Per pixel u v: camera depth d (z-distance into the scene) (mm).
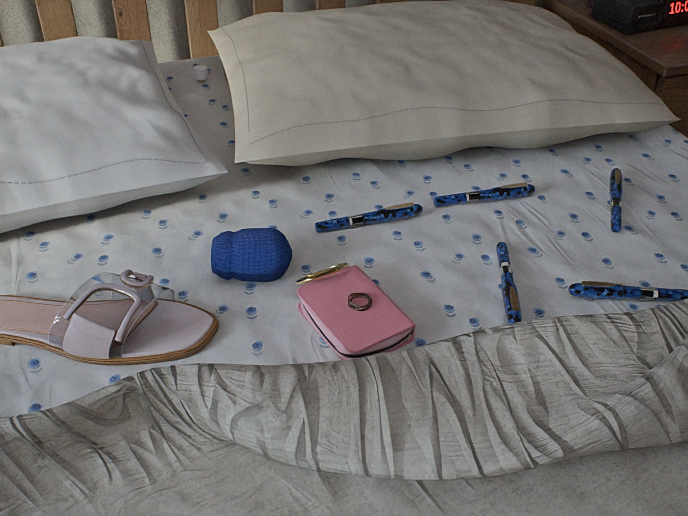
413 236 856
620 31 1356
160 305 737
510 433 545
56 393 656
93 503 545
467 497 558
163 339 698
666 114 974
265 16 1146
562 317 636
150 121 860
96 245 832
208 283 782
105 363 681
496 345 628
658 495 561
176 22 1316
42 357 691
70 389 660
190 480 564
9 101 844
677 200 929
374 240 849
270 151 871
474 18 1079
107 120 849
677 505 554
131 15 1219
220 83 1179
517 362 612
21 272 791
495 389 592
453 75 943
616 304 767
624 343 614
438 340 720
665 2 1335
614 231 867
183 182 837
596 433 526
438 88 919
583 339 617
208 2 1252
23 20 1221
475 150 1021
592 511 549
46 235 845
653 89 1286
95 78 916
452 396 582
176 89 1159
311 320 729
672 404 540
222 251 756
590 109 952
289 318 741
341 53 972
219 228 862
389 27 1044
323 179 953
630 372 594
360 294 730
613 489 565
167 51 1343
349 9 1119
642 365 600
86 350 670
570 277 801
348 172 968
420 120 906
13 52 962
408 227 871
